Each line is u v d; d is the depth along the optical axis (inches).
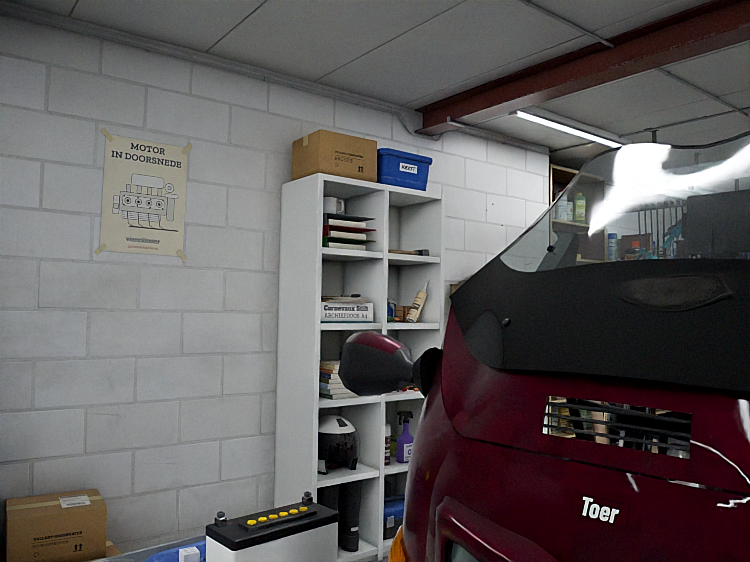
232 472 113.45
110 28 102.13
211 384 111.54
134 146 104.13
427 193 125.92
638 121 148.11
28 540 82.71
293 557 33.63
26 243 93.78
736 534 17.74
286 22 99.91
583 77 106.70
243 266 115.97
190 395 109.08
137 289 104.01
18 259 93.12
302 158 117.55
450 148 150.15
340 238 114.21
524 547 22.10
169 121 108.04
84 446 98.12
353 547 113.79
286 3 93.51
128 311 103.00
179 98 109.24
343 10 95.52
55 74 96.79
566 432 179.40
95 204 100.13
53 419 95.38
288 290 116.95
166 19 99.16
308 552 34.34
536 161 170.40
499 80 122.76
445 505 25.24
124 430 101.95
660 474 19.70
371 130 135.38
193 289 109.96
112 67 102.23
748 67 113.16
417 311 126.98
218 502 111.63
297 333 113.55
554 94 115.61
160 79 107.19
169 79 108.17
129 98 103.84
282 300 118.68
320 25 100.84
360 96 133.83
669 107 137.22
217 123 113.54
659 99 132.22
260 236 118.29
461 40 105.54
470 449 25.57
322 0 92.43
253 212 117.56
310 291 110.47
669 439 31.07
